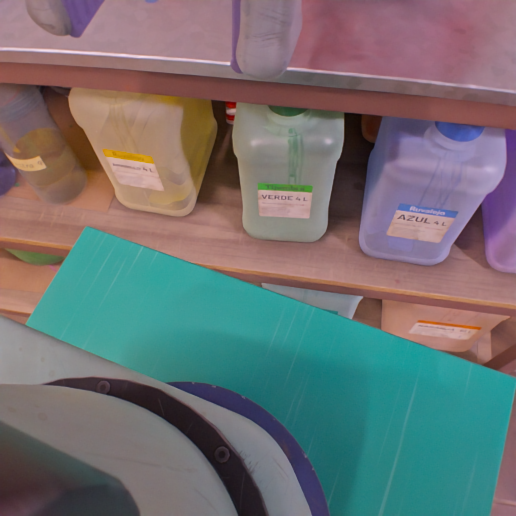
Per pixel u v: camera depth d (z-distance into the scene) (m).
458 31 0.357
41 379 0.147
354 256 0.689
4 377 0.148
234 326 0.345
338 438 0.309
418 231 0.593
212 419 0.141
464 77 0.337
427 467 0.299
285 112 0.479
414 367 0.327
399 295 0.682
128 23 0.376
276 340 0.339
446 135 0.462
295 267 0.686
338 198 0.733
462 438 0.306
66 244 0.718
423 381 0.323
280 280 0.704
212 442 0.136
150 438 0.106
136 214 0.736
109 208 0.743
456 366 0.326
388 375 0.325
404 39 0.355
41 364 0.149
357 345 0.335
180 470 0.098
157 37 0.367
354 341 0.336
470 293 0.658
